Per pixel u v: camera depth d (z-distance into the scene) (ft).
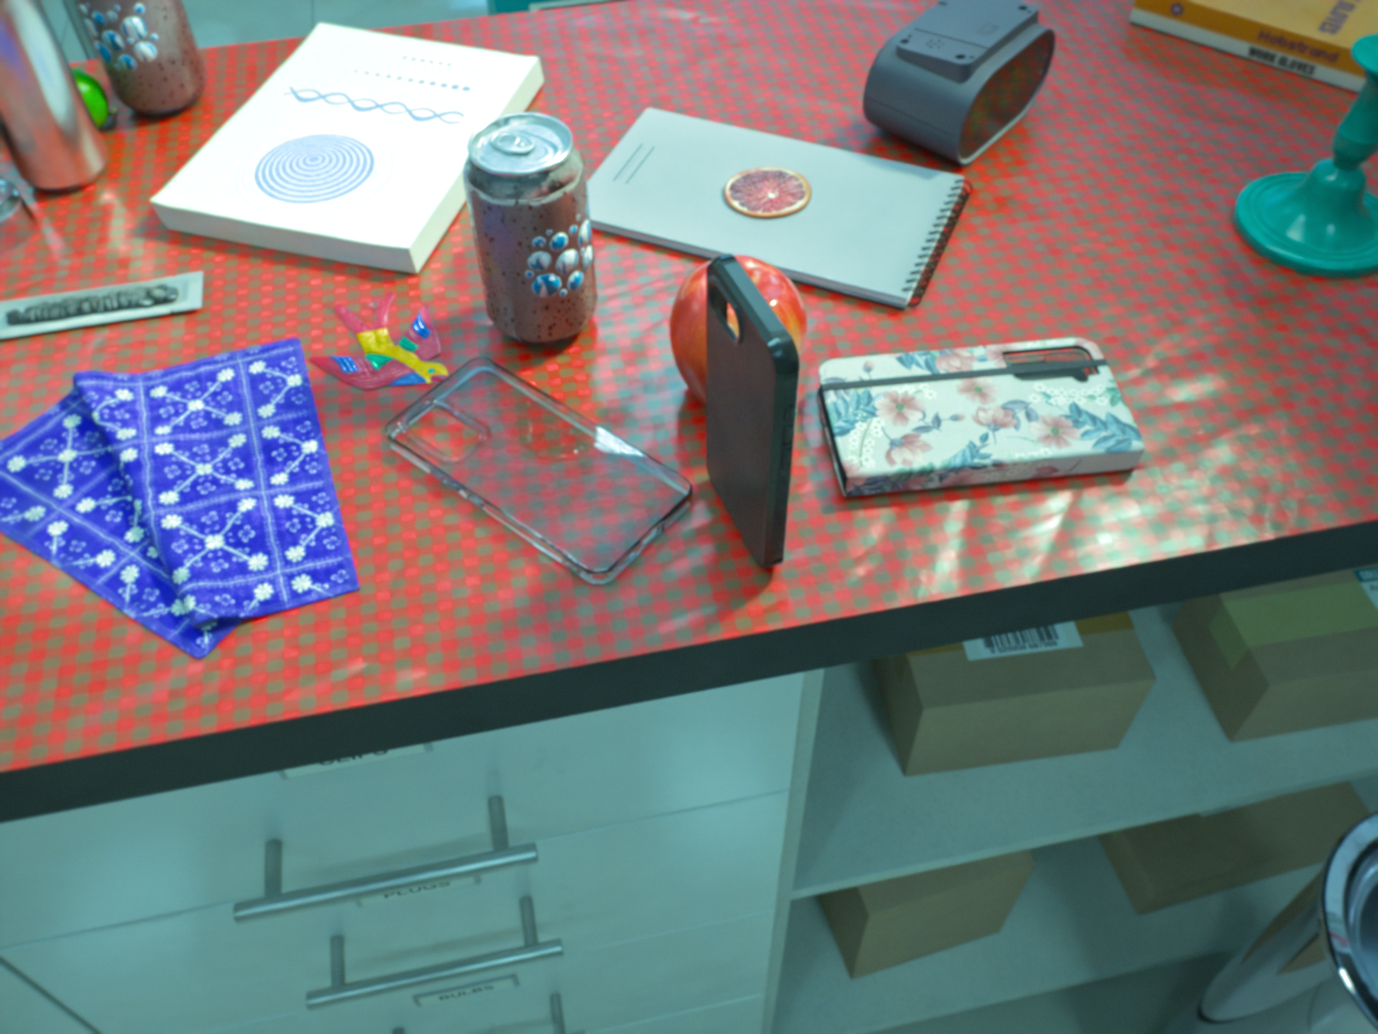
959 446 2.066
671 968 3.258
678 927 3.034
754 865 2.830
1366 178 2.417
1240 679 3.457
